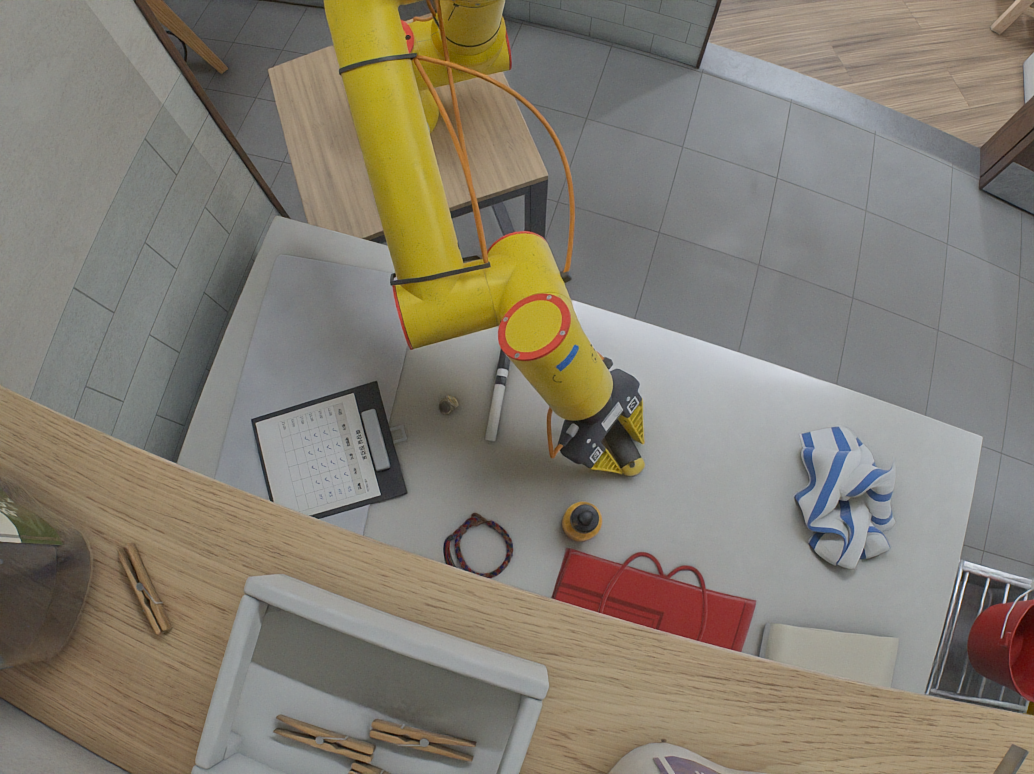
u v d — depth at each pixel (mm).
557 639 492
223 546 507
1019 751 406
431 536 979
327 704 471
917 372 1944
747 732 475
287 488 986
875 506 936
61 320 739
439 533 980
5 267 620
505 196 1254
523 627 494
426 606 498
